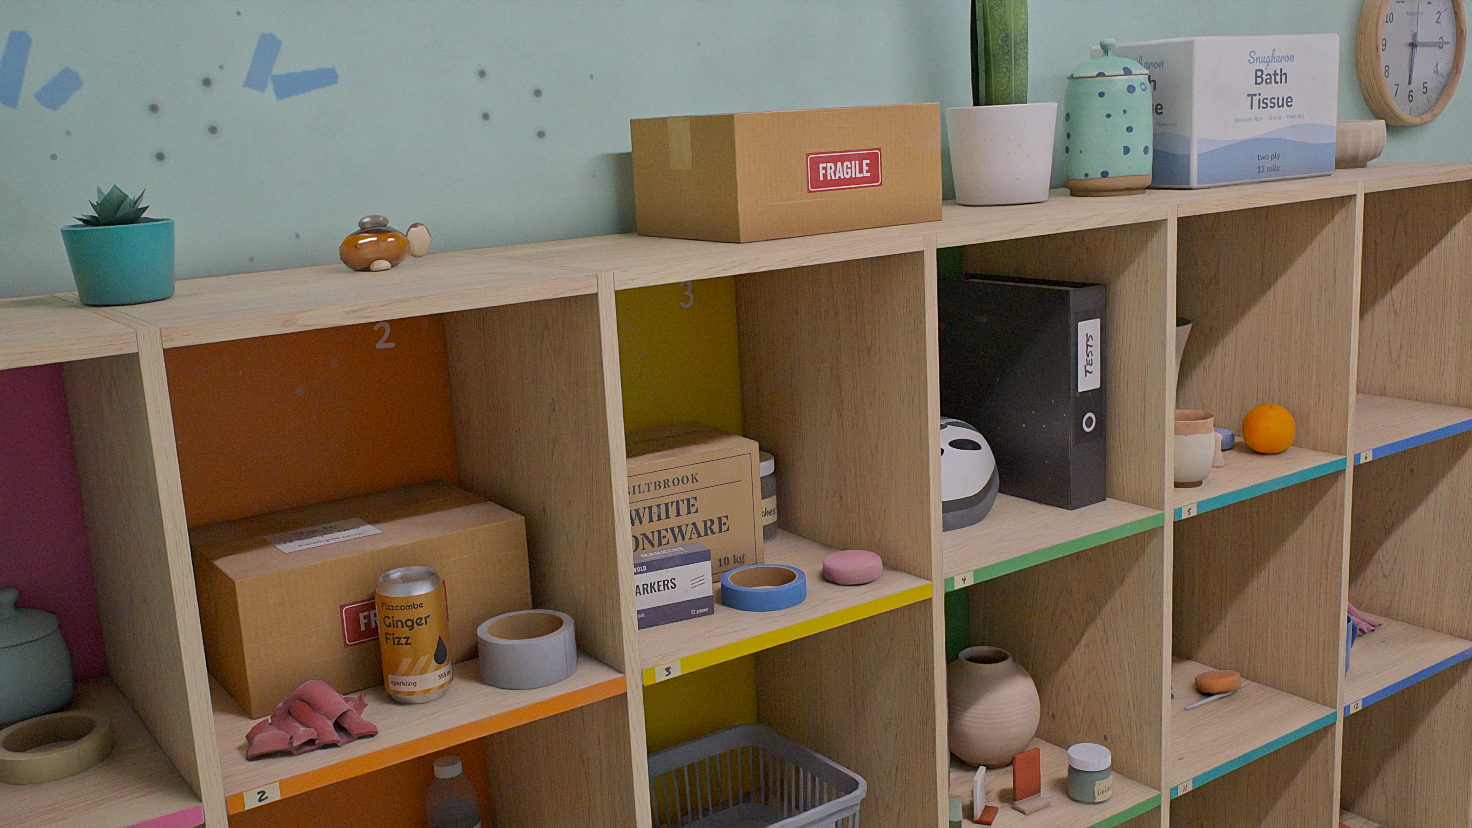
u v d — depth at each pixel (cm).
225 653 139.6
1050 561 205.2
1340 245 204.5
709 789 187.6
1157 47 201.1
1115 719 199.8
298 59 152.0
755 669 198.5
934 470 161.6
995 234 161.8
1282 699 222.1
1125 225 184.3
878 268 162.8
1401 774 256.2
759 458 182.4
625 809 146.3
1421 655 236.1
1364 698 221.4
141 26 142.7
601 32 172.1
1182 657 240.5
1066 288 190.5
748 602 157.1
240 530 148.6
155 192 145.7
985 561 170.1
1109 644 198.4
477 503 154.4
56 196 140.5
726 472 165.8
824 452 177.0
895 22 197.8
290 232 154.1
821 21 190.6
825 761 178.3
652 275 136.5
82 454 139.8
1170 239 179.4
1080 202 188.7
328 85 154.2
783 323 179.8
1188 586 237.2
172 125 145.7
